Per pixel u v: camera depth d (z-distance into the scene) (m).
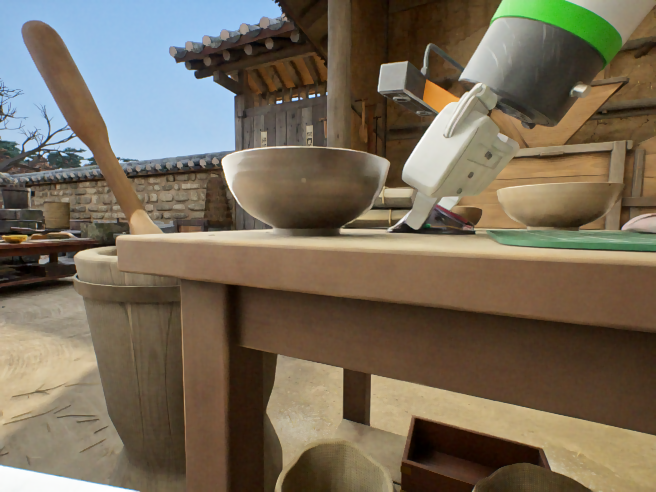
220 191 4.362
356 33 1.971
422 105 0.337
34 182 6.447
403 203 0.494
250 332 0.255
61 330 1.657
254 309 0.252
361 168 0.237
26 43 0.721
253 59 3.648
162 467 0.491
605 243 0.144
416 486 0.479
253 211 0.264
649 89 2.016
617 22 0.218
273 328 0.246
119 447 0.808
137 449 0.486
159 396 0.451
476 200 1.798
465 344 0.188
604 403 0.162
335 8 1.749
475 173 0.308
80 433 0.860
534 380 0.174
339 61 1.765
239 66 3.761
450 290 0.151
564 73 0.235
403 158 2.688
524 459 0.523
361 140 1.929
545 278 0.135
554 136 1.630
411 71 0.289
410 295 0.159
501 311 0.143
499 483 0.368
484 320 0.182
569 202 0.413
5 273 2.386
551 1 0.222
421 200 0.307
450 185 0.267
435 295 0.154
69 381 1.136
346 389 0.688
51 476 0.068
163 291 0.415
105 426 0.890
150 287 0.411
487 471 0.536
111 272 0.418
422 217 0.317
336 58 1.768
